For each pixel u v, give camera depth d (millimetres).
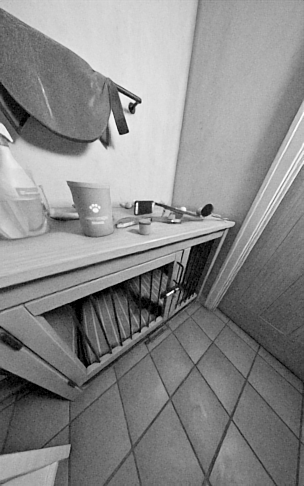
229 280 766
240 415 490
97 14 410
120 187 717
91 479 362
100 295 829
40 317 251
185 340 721
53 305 241
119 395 512
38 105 362
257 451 423
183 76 647
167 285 547
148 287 939
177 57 594
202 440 433
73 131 435
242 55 468
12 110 369
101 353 554
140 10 460
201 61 590
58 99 384
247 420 480
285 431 464
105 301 796
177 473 379
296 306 550
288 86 396
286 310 584
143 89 573
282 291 579
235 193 598
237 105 515
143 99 590
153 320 665
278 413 502
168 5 497
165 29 524
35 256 199
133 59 509
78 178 581
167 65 585
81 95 398
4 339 205
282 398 541
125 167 683
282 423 480
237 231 632
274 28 393
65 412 463
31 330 237
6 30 292
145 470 379
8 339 210
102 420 454
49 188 537
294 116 399
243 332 792
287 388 571
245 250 620
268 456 416
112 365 564
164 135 730
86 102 410
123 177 701
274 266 583
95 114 437
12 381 460
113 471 375
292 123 394
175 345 694
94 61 451
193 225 476
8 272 163
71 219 401
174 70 611
